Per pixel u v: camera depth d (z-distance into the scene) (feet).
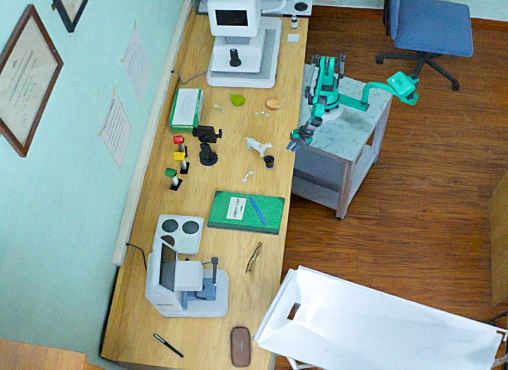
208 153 7.797
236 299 6.967
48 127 5.001
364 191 10.346
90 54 5.740
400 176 10.448
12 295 4.513
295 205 10.303
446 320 6.150
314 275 6.557
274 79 8.465
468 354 5.920
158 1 7.783
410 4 10.657
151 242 7.430
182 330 6.808
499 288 8.778
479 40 12.040
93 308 6.365
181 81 8.581
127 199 7.292
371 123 8.385
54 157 5.180
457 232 9.802
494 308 9.036
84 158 5.877
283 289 6.487
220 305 6.709
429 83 11.490
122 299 6.972
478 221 9.873
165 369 6.905
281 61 8.816
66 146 5.418
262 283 7.050
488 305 9.075
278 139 8.092
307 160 9.807
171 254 6.104
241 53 8.467
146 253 7.356
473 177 10.326
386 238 9.855
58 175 5.296
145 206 7.694
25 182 4.665
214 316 6.767
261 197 7.586
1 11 3.955
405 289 9.361
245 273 7.132
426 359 5.943
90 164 6.050
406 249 9.723
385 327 6.176
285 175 7.794
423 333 6.100
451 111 11.104
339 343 6.128
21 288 4.670
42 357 3.375
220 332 6.767
